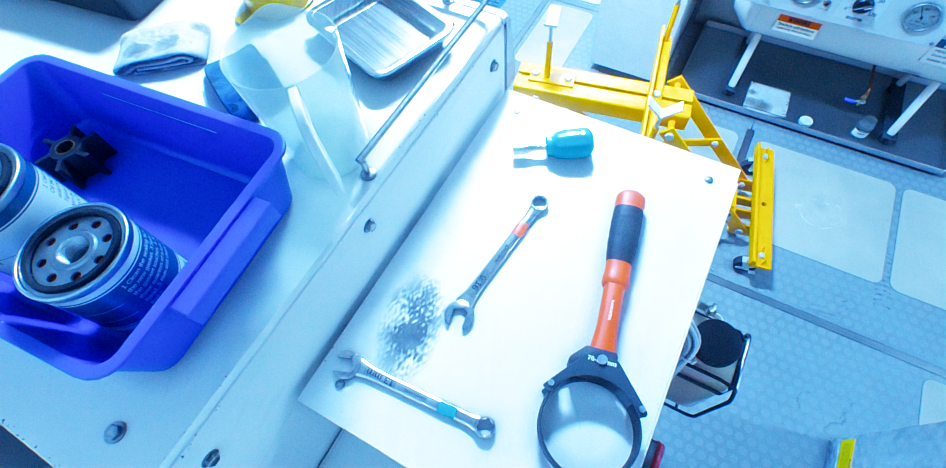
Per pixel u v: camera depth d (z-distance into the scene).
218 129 0.416
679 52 2.083
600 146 0.595
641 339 0.476
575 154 0.570
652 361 0.465
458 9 0.575
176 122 0.437
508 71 0.654
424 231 0.548
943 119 1.819
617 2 1.743
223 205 0.448
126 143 0.491
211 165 0.469
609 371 0.433
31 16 0.609
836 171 1.746
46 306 0.405
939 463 0.937
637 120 1.357
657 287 0.502
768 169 1.646
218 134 0.422
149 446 0.351
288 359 0.440
